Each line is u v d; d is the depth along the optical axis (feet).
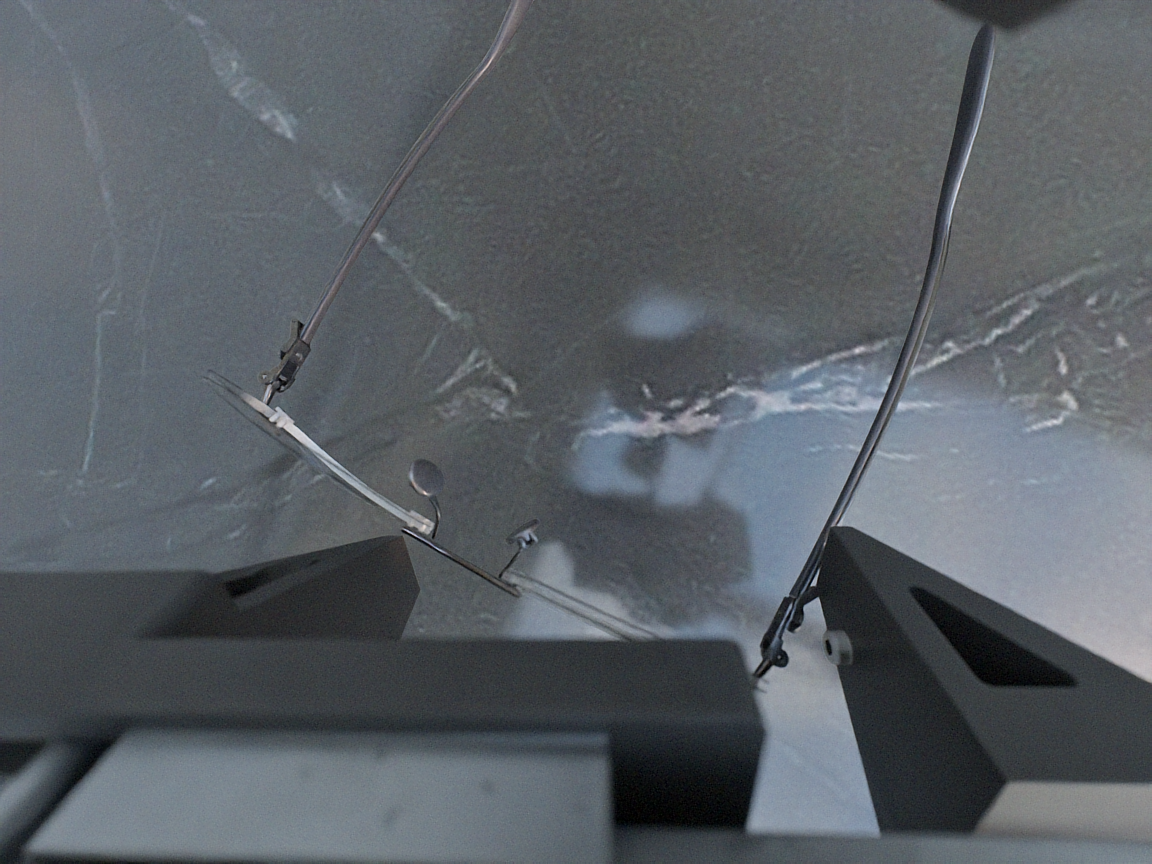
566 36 0.734
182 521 0.762
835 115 0.667
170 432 0.778
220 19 0.827
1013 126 0.633
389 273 0.745
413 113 0.761
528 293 0.710
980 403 0.613
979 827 0.181
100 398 0.802
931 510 0.612
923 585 0.248
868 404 0.632
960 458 0.612
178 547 0.760
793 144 0.672
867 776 0.262
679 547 0.652
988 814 0.176
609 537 0.666
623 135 0.709
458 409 0.712
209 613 0.168
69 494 0.796
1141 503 0.580
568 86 0.727
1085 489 0.589
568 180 0.715
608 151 0.710
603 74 0.720
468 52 0.755
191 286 0.794
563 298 0.702
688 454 0.660
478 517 0.695
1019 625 0.222
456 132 0.747
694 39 0.705
